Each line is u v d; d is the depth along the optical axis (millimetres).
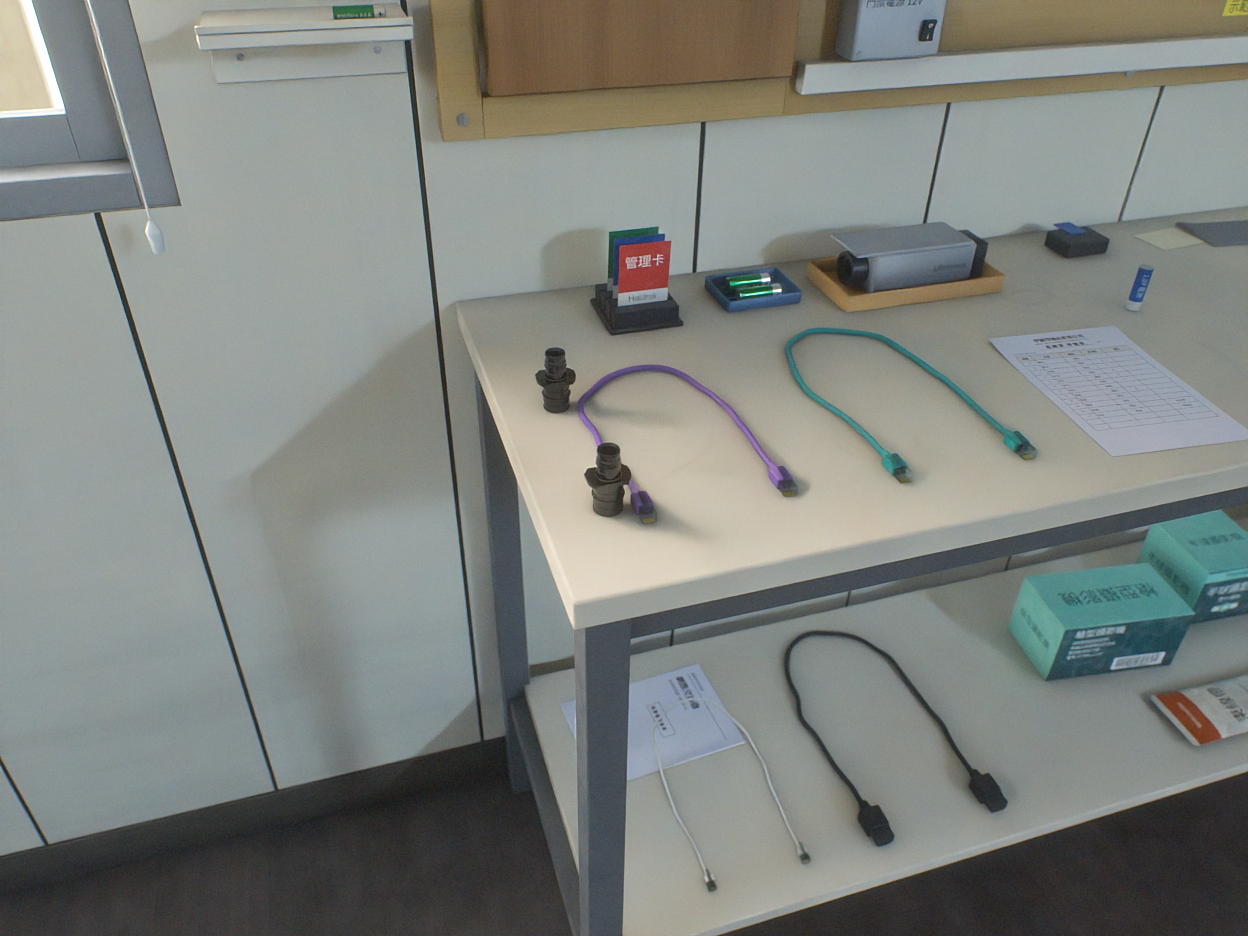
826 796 1229
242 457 1094
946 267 1086
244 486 1115
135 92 865
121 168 906
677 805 1215
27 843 1322
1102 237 1186
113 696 1227
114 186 903
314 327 1034
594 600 683
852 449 838
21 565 1085
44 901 1349
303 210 962
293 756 1383
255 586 1198
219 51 856
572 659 1447
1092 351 986
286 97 900
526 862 1409
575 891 1140
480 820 1464
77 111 888
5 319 934
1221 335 1023
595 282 1106
